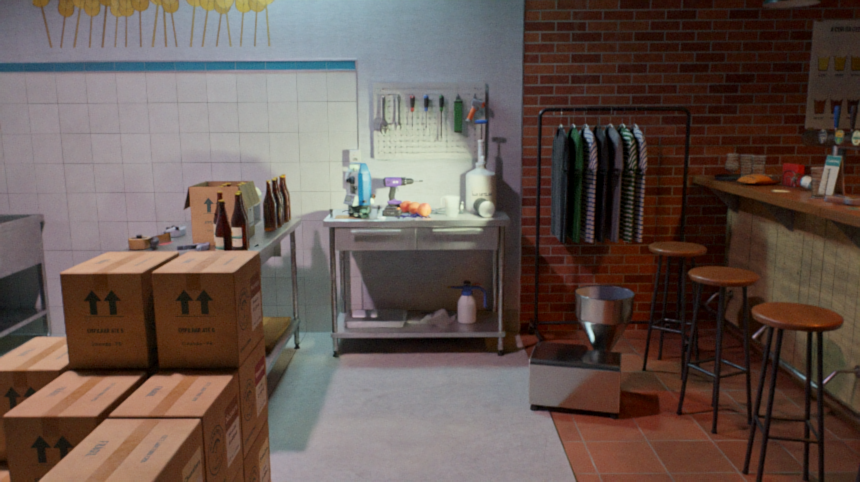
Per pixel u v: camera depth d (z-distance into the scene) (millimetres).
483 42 4638
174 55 4653
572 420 3531
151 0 4592
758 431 3396
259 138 4747
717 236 4863
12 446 1853
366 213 4435
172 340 2156
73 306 2138
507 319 4966
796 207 3427
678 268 4624
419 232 4312
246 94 4696
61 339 2463
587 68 4667
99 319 2145
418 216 4421
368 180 4320
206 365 2171
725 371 4181
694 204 4824
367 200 4334
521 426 3467
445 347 4643
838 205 3240
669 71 4670
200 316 2144
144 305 2142
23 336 4934
